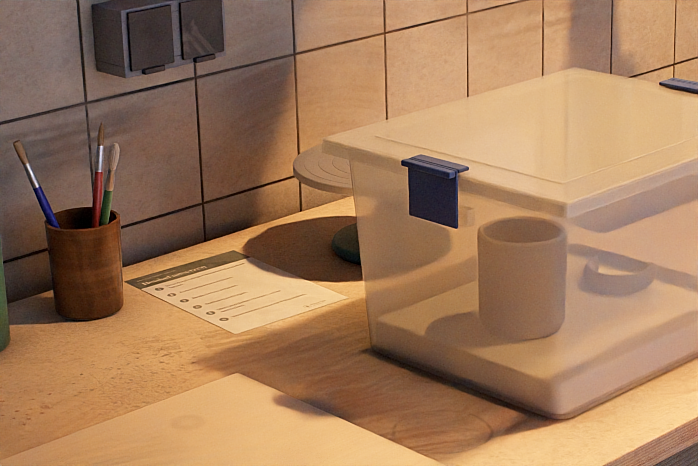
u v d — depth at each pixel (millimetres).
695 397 1561
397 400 1574
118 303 1800
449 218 1509
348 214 2092
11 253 1855
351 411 1555
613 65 2506
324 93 2122
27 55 1814
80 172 1894
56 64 1842
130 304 1827
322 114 2127
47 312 1812
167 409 1559
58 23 1832
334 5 2101
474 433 1504
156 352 1699
